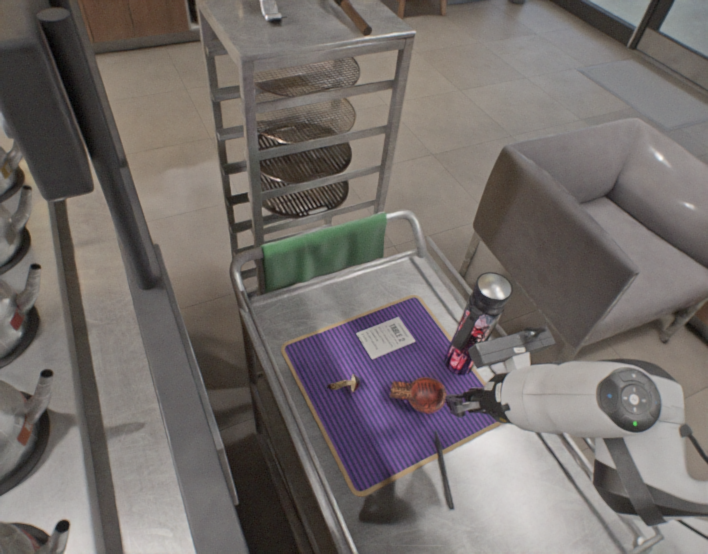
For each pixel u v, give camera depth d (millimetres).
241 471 1757
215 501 438
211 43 1268
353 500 899
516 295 2363
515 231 1933
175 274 2315
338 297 1197
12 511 748
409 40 1115
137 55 3620
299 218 1412
